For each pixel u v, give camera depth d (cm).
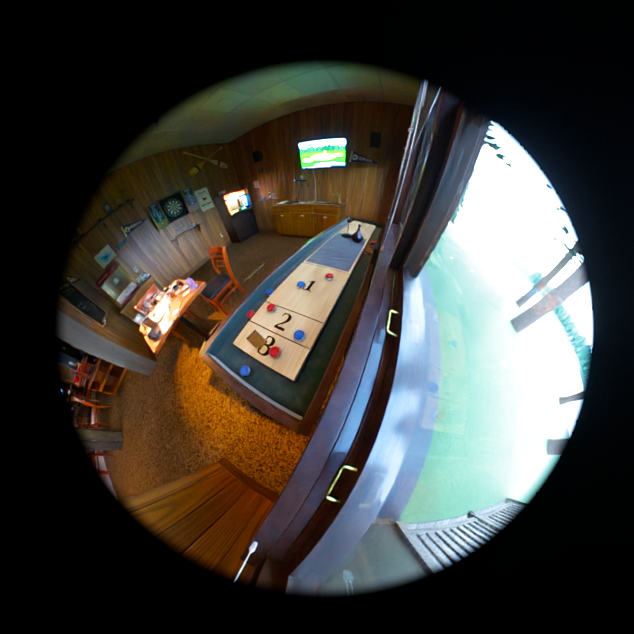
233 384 42.9
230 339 61.4
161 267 148.6
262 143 105.8
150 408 73.0
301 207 210.8
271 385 50.6
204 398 98.6
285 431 92.0
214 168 119.5
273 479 66.0
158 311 68.2
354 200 195.9
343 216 229.4
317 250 100.6
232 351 57.9
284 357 52.9
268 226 323.9
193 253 212.2
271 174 178.2
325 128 75.9
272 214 283.2
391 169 115.5
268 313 64.9
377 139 71.0
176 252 168.9
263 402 40.5
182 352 123.8
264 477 66.0
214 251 113.5
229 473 55.7
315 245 115.0
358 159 119.4
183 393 96.5
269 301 69.3
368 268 82.7
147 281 112.3
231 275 130.6
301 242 270.3
